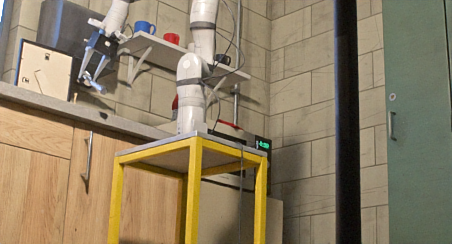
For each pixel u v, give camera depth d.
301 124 3.857
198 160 1.980
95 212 2.405
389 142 2.849
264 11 4.207
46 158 2.311
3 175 2.189
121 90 3.330
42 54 2.718
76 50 3.077
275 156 3.940
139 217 2.534
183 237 2.370
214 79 3.674
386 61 2.960
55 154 2.339
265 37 4.165
